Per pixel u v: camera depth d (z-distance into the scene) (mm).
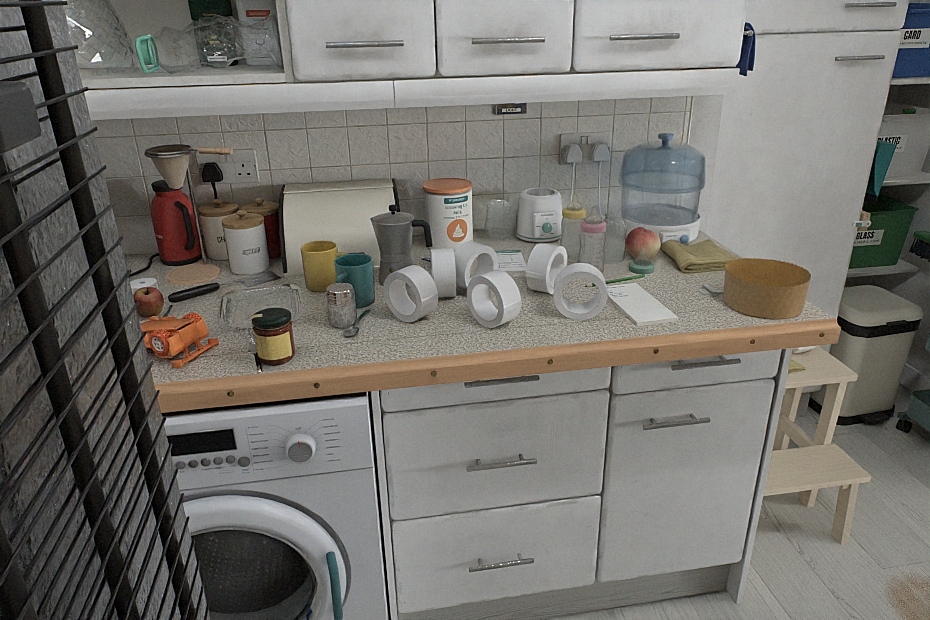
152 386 299
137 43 1376
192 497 1282
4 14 197
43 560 192
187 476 1244
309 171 1798
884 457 2431
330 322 1383
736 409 1583
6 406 180
